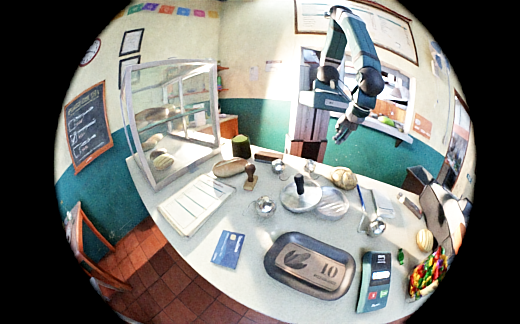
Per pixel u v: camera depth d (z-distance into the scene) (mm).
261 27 974
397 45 372
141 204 1064
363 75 191
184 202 327
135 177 407
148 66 193
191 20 731
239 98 1611
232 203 351
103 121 475
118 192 766
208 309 490
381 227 205
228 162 447
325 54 392
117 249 575
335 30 257
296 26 821
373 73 172
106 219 568
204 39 1082
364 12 330
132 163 507
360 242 228
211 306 522
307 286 160
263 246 247
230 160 452
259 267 205
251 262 214
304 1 559
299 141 800
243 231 278
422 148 695
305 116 726
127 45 309
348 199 359
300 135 787
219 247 235
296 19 763
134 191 969
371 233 222
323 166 525
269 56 1161
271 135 1651
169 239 227
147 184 381
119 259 492
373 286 108
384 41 452
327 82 505
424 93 438
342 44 309
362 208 320
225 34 1175
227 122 1643
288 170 496
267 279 183
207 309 488
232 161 442
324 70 466
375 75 170
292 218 312
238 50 1257
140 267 580
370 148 1107
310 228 284
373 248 203
